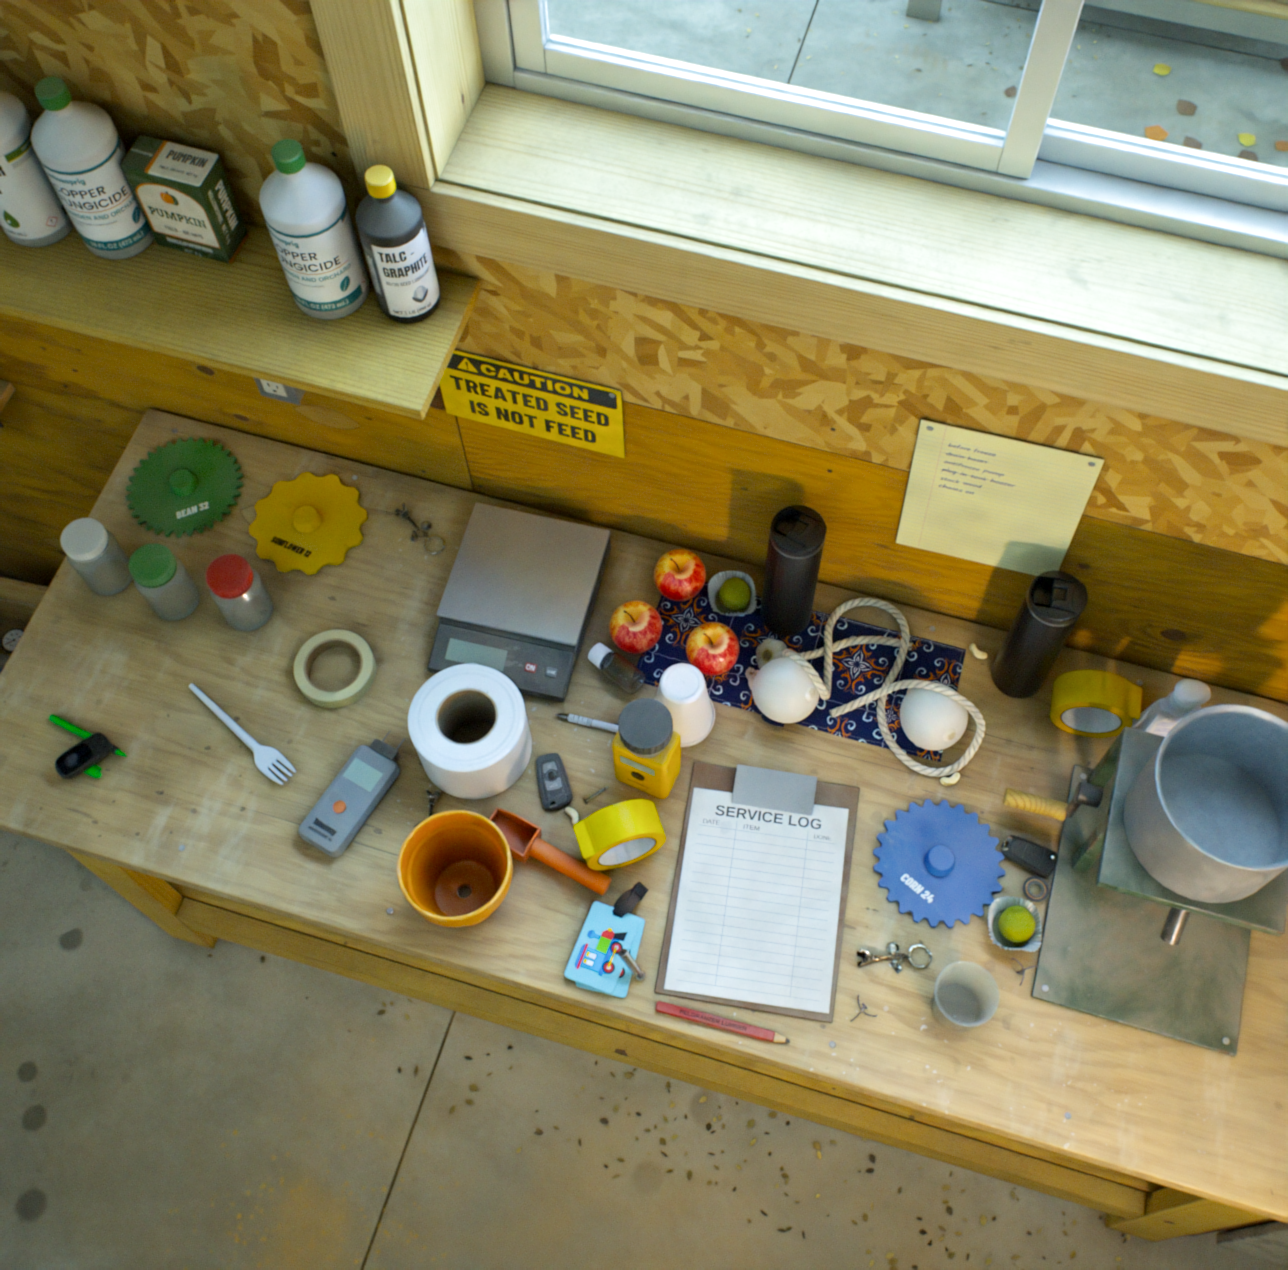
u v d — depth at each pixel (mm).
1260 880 1593
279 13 1406
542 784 1917
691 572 1998
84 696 1988
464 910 1842
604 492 2036
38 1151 2577
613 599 2056
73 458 2462
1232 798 1718
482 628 1990
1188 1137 1729
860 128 1521
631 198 1535
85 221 1631
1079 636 2000
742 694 1989
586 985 1806
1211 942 1829
